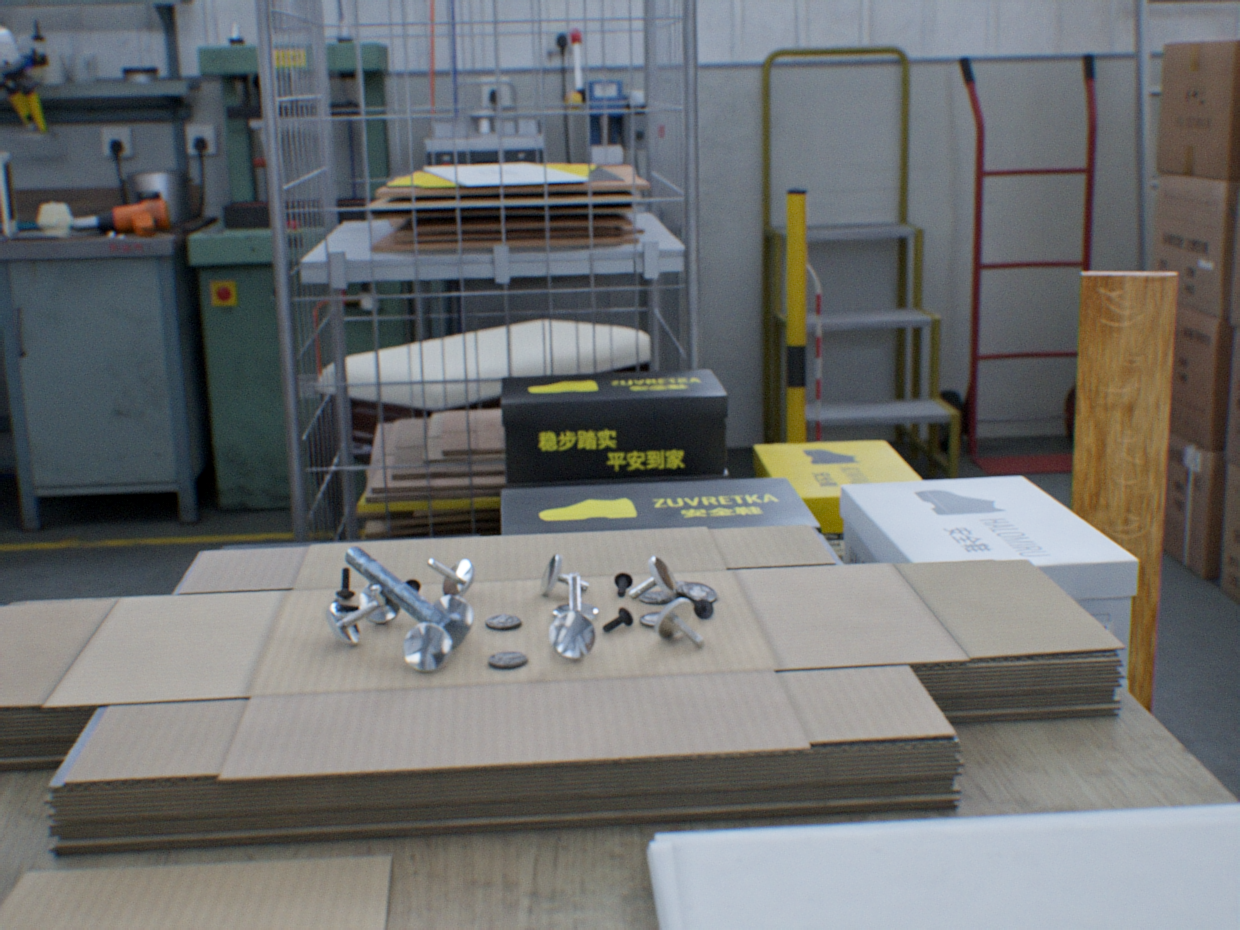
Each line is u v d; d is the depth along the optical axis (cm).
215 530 444.6
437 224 271.3
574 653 100.5
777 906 74.3
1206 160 369.5
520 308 512.4
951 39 503.7
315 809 86.6
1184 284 384.7
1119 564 150.7
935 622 106.0
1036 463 493.7
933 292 520.2
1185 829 80.8
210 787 85.5
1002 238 517.6
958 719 99.9
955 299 521.2
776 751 86.9
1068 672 99.7
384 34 491.8
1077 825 81.5
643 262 259.8
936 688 99.3
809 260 515.0
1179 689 315.4
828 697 93.8
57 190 491.2
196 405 459.5
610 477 234.7
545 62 495.2
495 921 78.1
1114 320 221.9
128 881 82.5
